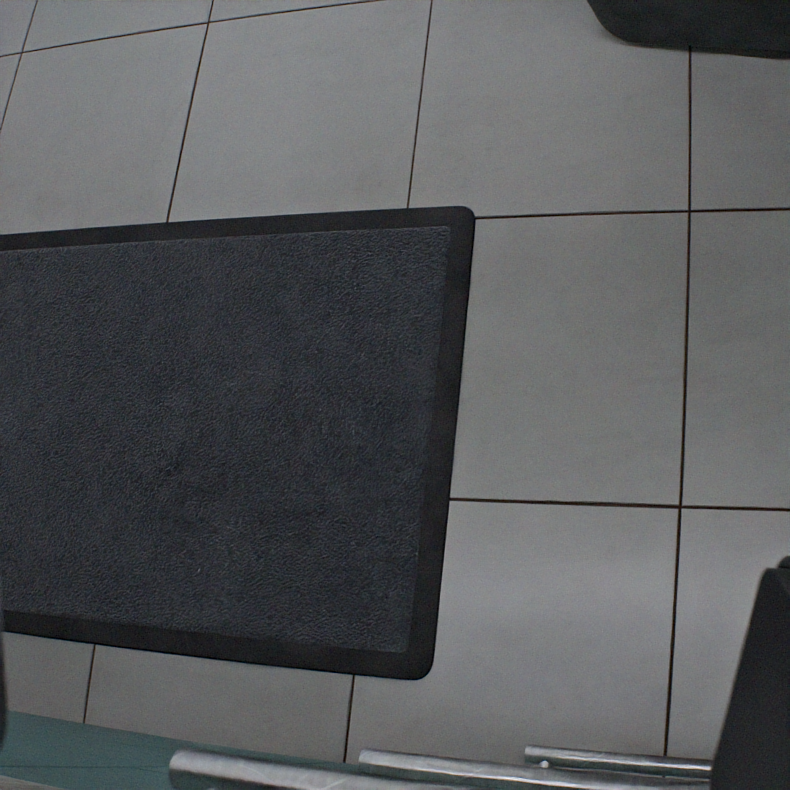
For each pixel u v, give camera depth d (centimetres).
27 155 140.5
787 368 101.6
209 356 121.2
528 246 113.7
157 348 123.7
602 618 100.2
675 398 104.2
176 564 114.9
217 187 128.7
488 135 119.2
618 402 105.8
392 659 104.8
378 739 103.3
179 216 129.2
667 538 100.5
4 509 124.0
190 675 111.3
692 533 99.9
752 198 107.6
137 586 115.5
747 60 112.2
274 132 128.5
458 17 125.3
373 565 108.0
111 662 114.5
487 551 105.5
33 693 116.4
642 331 107.2
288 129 127.9
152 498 118.1
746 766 10.8
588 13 120.0
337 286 118.7
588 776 34.6
